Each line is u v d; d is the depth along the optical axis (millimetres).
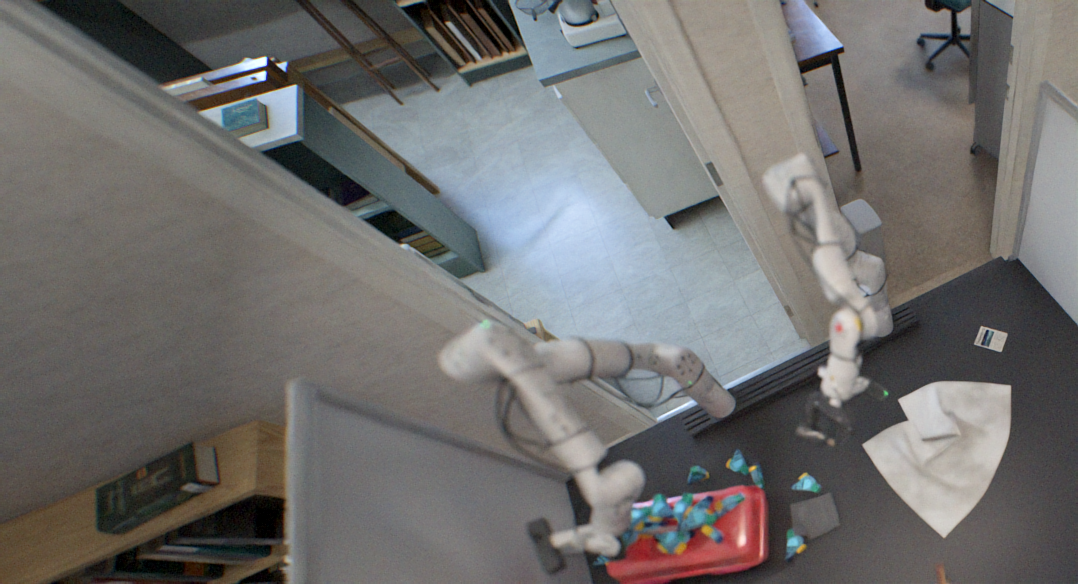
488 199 2982
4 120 766
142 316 1030
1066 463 1423
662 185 2617
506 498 1163
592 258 2758
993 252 2685
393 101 3438
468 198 2988
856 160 2971
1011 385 1542
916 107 3338
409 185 2473
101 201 880
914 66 3553
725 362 2438
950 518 1353
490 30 3354
